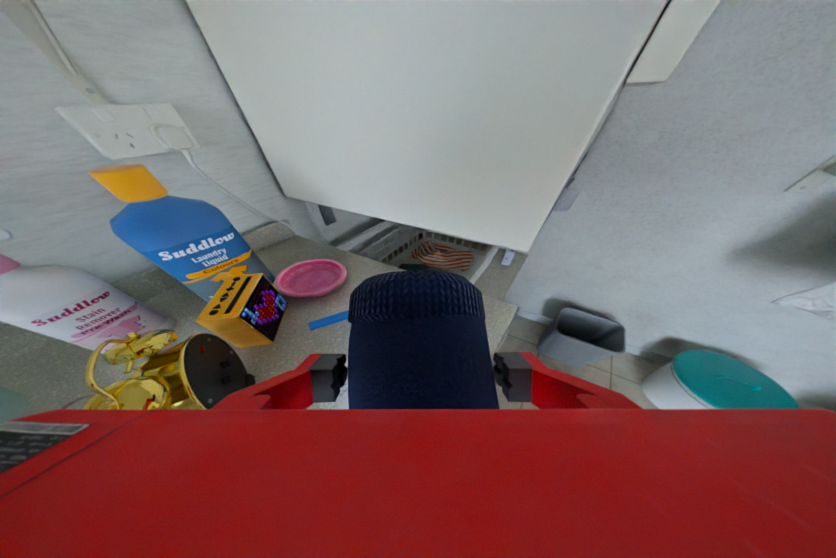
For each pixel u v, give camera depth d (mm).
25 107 271
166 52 333
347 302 411
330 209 700
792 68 454
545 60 194
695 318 900
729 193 616
